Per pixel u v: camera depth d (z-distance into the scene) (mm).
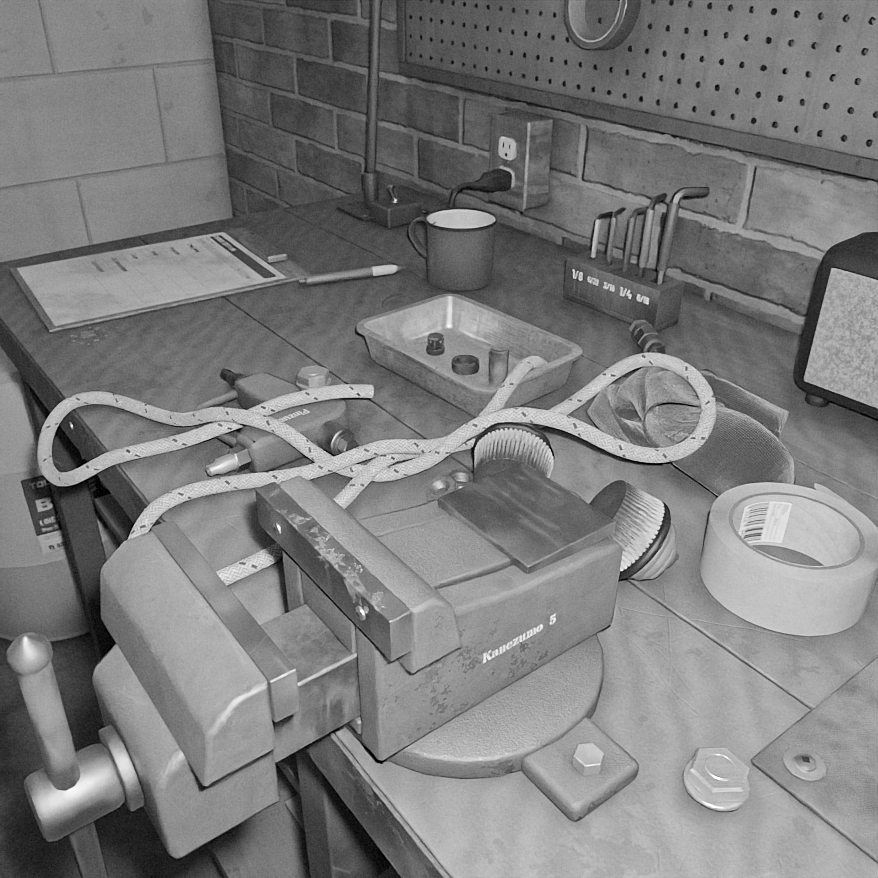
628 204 1103
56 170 1817
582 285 1017
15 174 1773
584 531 489
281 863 1121
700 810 449
